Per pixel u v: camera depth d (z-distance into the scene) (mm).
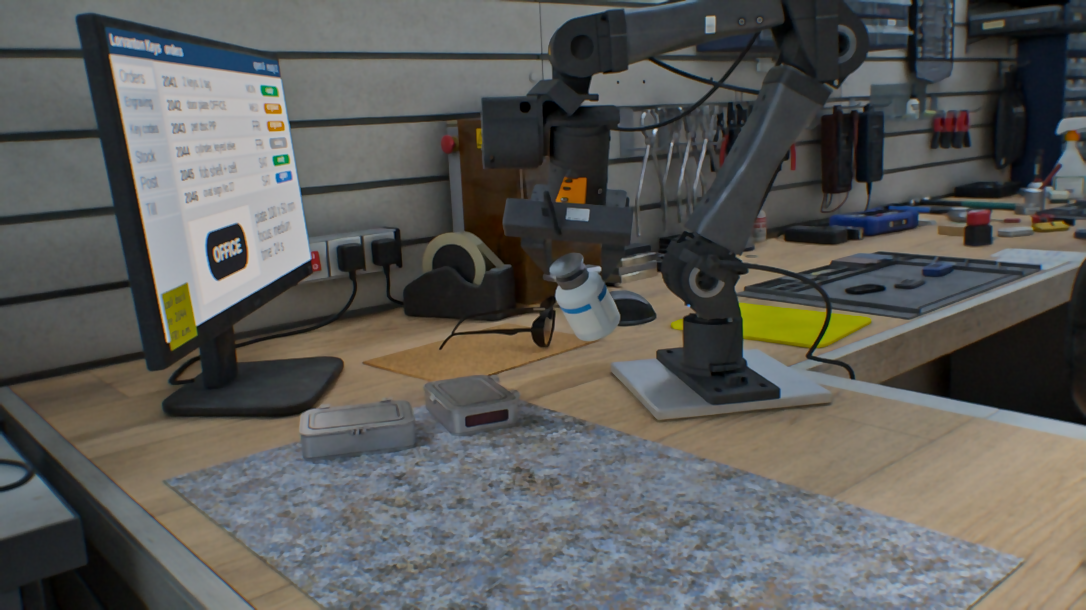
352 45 1385
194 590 601
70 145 1145
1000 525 636
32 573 615
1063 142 2883
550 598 566
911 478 722
